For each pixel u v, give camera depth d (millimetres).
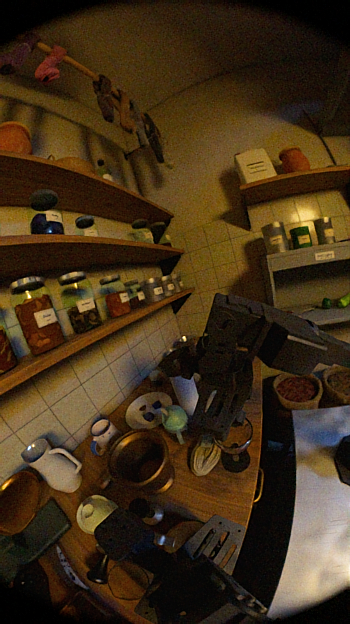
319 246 430
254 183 498
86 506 147
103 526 56
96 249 442
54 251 323
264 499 445
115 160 743
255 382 517
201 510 169
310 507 118
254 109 408
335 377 628
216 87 386
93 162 584
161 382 689
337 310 526
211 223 858
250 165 508
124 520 65
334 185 413
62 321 467
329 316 512
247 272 864
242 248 830
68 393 434
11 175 181
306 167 387
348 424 260
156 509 177
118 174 772
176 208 916
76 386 467
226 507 163
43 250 288
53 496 177
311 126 312
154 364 891
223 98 430
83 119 445
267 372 996
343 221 488
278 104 318
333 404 535
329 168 305
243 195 577
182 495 211
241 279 894
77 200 453
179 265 1052
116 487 240
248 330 131
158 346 954
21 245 216
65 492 195
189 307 1125
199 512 165
